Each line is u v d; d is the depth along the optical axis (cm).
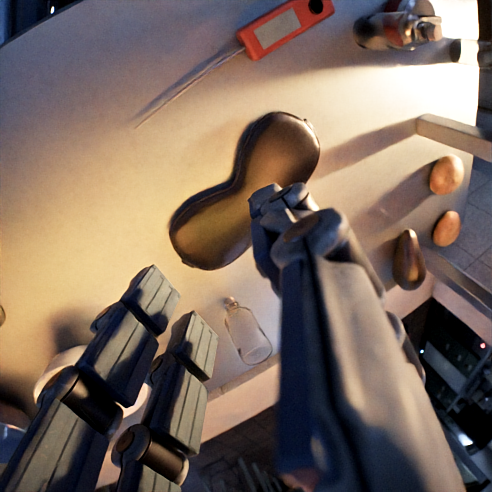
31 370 33.2
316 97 30.9
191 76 24.9
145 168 27.6
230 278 39.3
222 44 24.3
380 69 32.0
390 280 60.7
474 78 39.2
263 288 42.9
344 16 26.9
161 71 23.6
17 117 20.2
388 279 56.8
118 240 30.1
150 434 7.7
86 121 23.1
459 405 370.7
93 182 26.0
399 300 63.6
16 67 18.2
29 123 20.9
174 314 38.5
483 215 63.9
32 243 26.0
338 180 38.3
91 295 31.9
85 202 26.6
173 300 12.1
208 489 315.1
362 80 31.9
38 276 27.9
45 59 19.0
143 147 26.4
